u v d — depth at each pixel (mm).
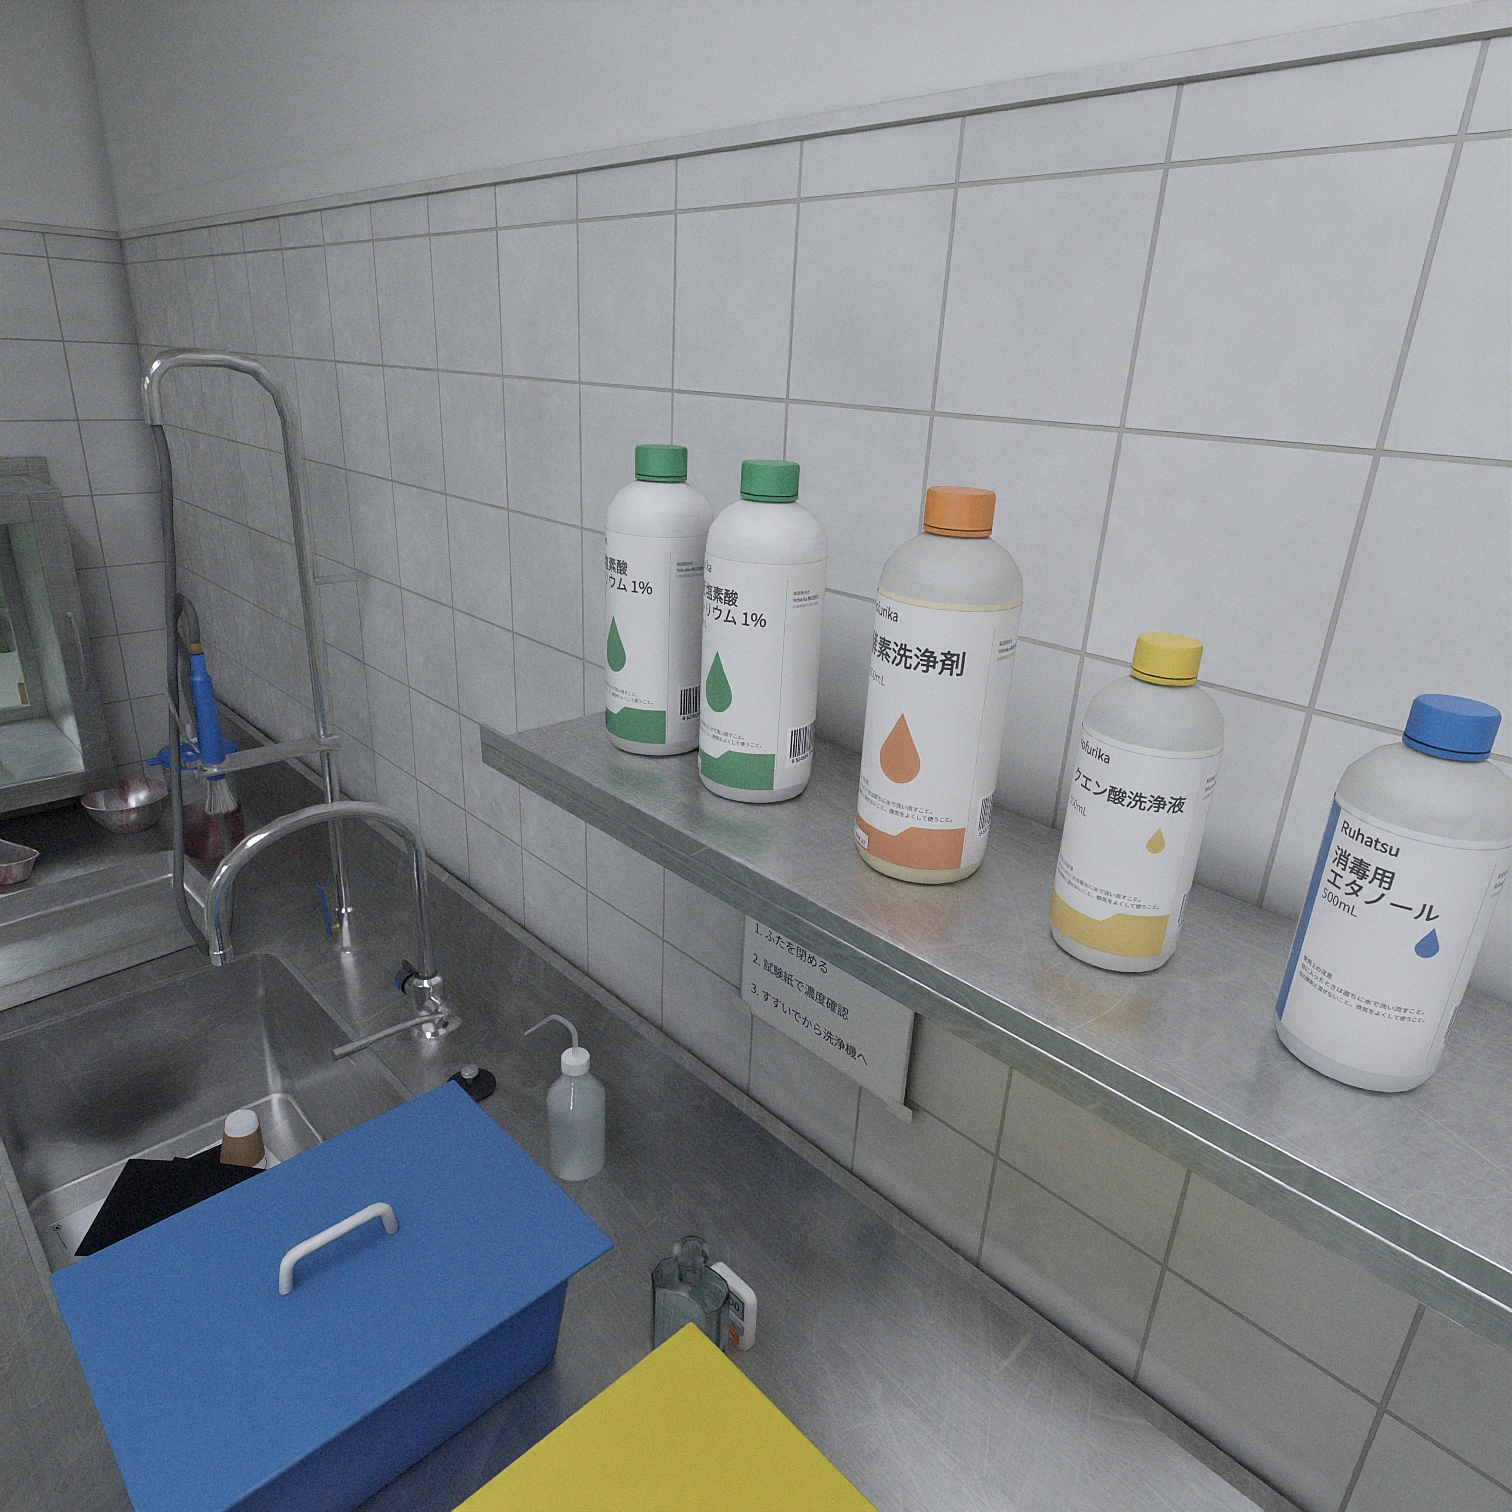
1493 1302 372
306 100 1328
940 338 728
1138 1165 763
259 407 1677
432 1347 851
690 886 1099
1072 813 559
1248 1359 732
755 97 799
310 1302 885
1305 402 570
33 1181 1501
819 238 785
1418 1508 665
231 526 1905
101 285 2005
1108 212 624
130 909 1757
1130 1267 789
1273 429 584
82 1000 1516
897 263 740
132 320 2058
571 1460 770
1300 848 626
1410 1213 389
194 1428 779
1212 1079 481
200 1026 1620
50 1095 1489
